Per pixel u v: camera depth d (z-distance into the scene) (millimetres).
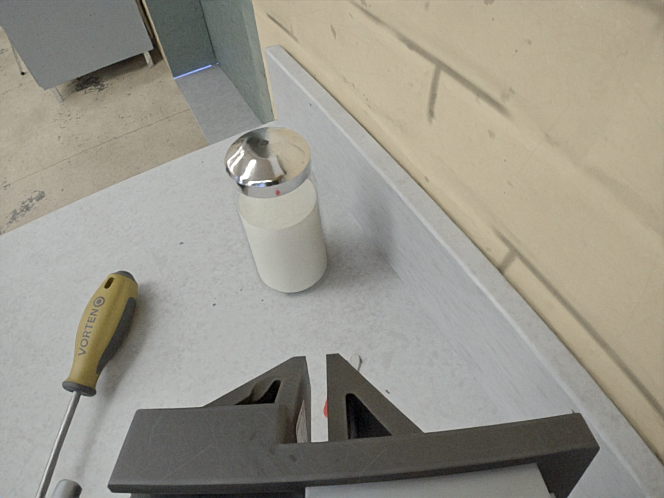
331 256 348
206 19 2022
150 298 335
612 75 122
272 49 387
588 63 129
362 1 238
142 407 281
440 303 279
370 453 65
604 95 129
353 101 314
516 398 235
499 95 175
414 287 310
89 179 1778
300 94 353
